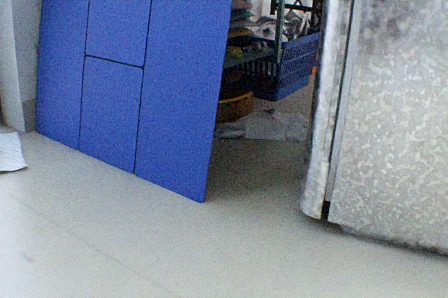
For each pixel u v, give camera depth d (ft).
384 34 2.632
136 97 3.860
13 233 3.107
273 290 2.750
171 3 3.479
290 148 4.778
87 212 3.438
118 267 2.867
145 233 3.236
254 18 8.211
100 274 2.789
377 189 3.032
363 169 3.018
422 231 3.015
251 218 3.498
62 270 2.791
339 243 3.238
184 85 3.545
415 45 2.584
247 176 4.141
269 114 5.613
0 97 4.897
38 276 2.715
